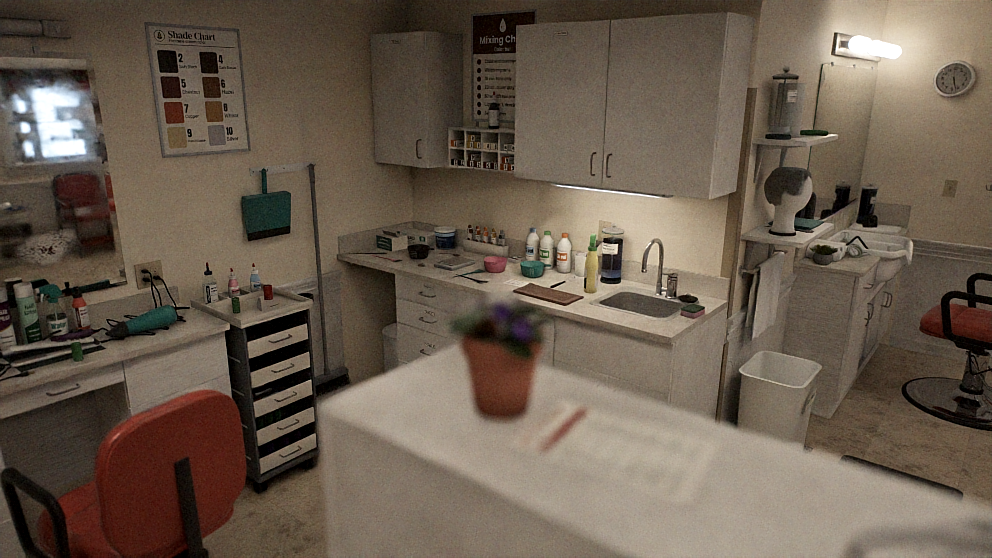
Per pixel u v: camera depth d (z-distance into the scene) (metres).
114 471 1.735
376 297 4.056
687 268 3.081
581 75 2.877
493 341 0.875
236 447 2.059
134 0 2.710
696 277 3.040
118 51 2.698
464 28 3.600
